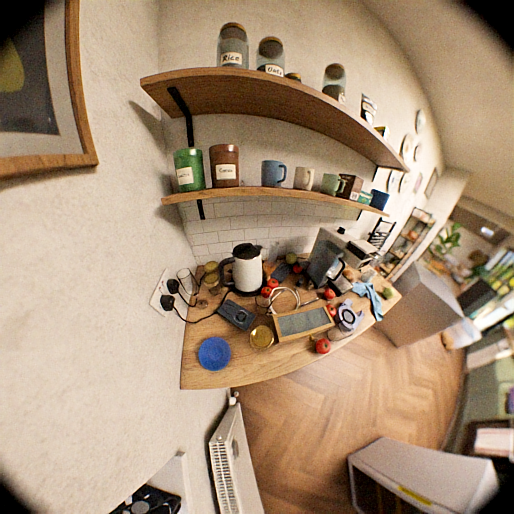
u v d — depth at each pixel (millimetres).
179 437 101
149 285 243
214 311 454
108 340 95
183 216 473
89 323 72
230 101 177
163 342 240
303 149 377
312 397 611
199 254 636
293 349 338
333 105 139
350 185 376
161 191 305
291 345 350
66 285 50
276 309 471
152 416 90
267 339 297
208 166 370
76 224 65
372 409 365
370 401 430
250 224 588
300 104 172
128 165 144
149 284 244
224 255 684
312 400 590
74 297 59
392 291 422
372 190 460
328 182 371
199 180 297
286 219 610
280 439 360
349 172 465
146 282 233
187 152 223
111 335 104
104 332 93
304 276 630
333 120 205
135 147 145
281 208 561
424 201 718
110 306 118
